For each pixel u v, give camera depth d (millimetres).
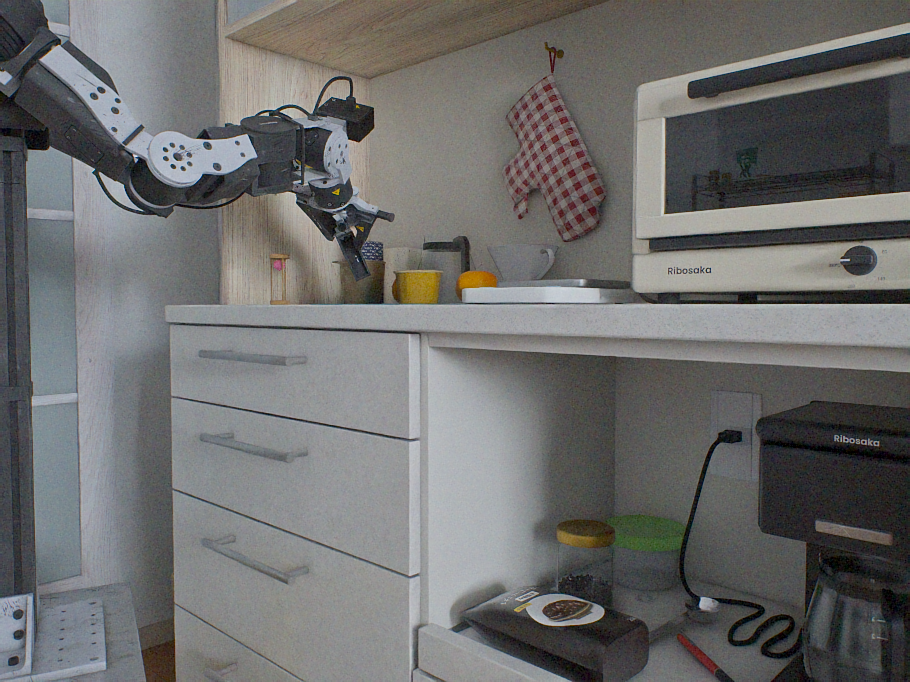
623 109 1121
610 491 1143
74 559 1739
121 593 1057
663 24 1071
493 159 1302
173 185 763
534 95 1188
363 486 901
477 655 778
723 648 830
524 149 1205
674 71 1062
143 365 1872
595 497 1112
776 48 963
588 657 728
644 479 1116
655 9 1079
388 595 875
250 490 1082
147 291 1874
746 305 563
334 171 945
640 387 1116
